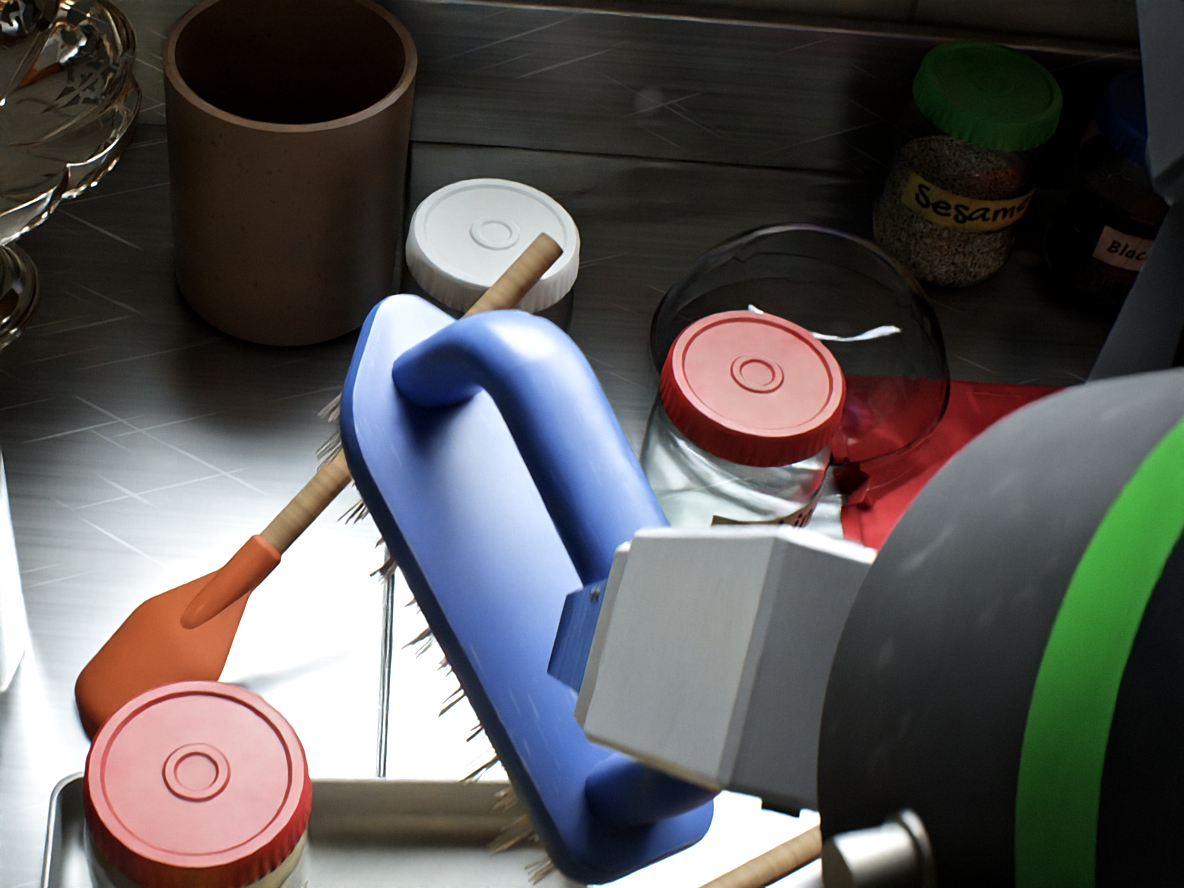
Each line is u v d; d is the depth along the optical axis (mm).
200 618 665
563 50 882
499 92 903
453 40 883
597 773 419
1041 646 169
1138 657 149
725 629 246
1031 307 850
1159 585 151
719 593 252
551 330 432
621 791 407
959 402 801
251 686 687
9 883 623
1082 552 170
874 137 903
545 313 839
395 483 447
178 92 743
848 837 186
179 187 785
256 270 783
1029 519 185
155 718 550
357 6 794
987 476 204
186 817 525
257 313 802
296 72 831
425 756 665
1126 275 829
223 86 824
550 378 420
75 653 696
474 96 906
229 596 667
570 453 411
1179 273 225
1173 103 227
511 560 447
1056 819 155
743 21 862
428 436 458
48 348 816
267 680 689
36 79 811
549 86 898
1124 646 152
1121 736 147
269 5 805
